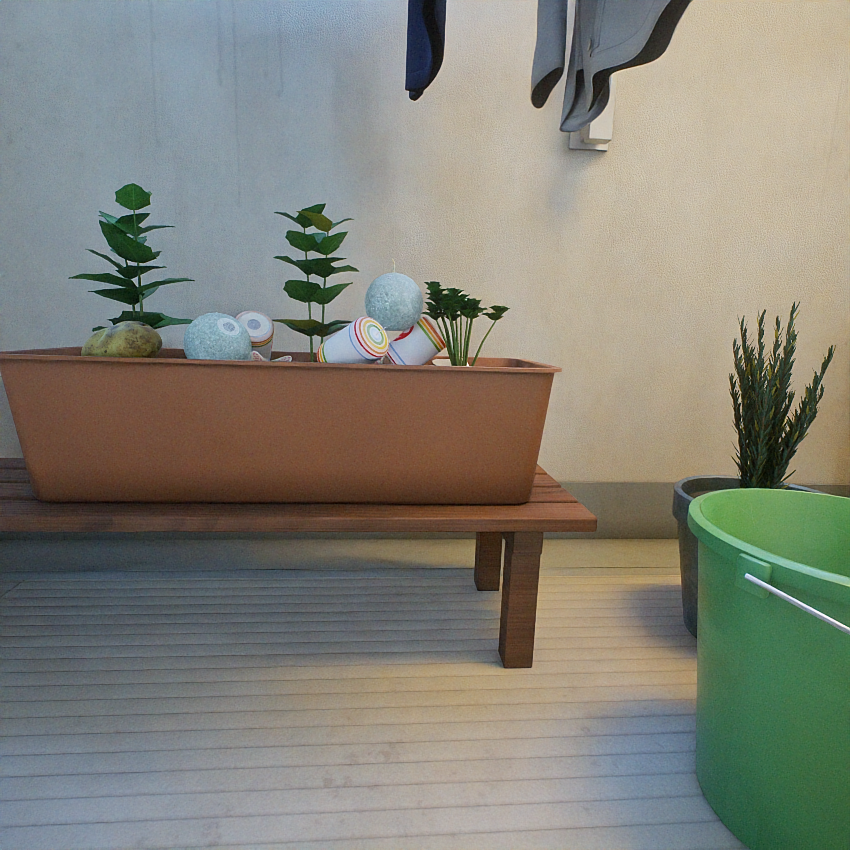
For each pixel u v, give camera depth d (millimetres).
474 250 986
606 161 977
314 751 535
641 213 999
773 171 1004
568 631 765
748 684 424
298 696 613
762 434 662
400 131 939
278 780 500
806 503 551
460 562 976
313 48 905
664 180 991
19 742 534
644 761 536
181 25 883
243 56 898
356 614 791
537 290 1009
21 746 529
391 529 618
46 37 870
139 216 651
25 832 442
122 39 879
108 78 888
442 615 796
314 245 687
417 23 572
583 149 966
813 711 388
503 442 646
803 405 669
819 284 1051
